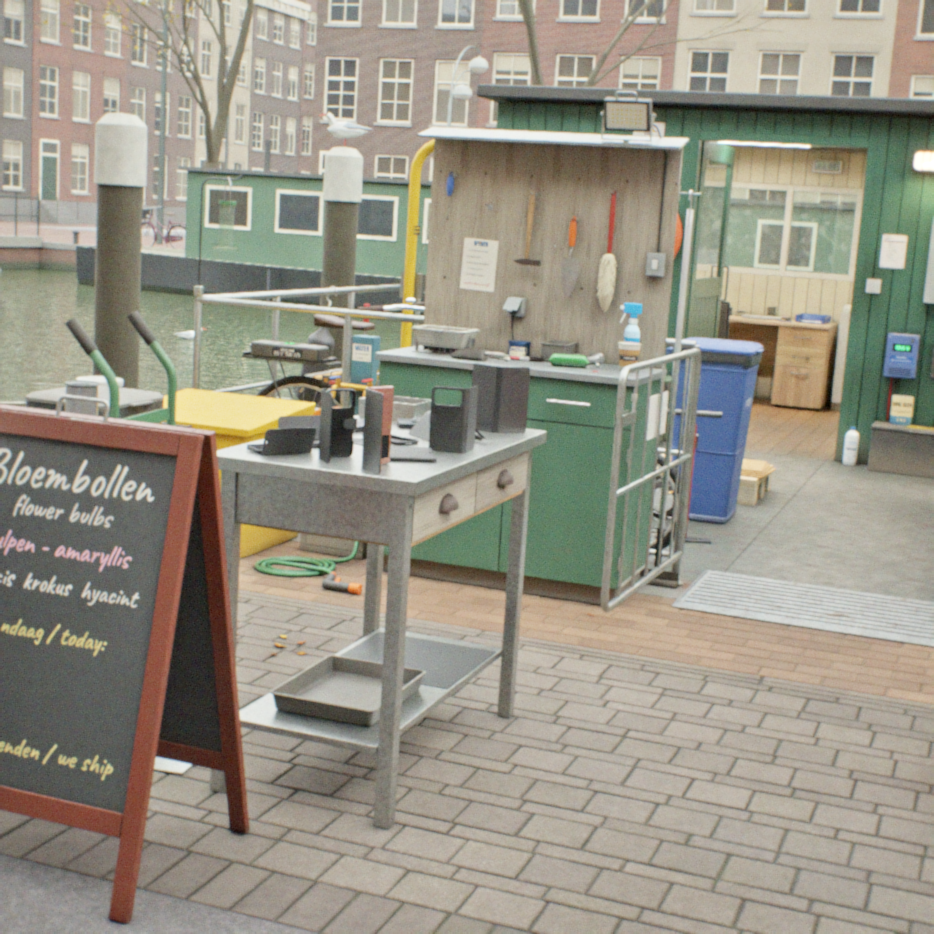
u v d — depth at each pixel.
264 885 3.185
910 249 9.417
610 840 3.532
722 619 5.607
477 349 5.703
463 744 4.107
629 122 5.681
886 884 3.390
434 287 6.187
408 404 4.224
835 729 4.435
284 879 3.219
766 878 3.381
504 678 4.330
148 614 3.019
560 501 5.651
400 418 4.183
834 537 7.274
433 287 6.188
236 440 5.951
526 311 6.060
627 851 3.477
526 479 4.219
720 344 7.295
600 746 4.162
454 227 6.118
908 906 3.285
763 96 9.486
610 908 3.181
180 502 3.008
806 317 12.885
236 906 3.082
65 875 3.168
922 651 5.344
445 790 3.772
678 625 5.481
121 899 2.974
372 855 3.365
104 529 3.071
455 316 6.172
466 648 4.324
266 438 3.510
